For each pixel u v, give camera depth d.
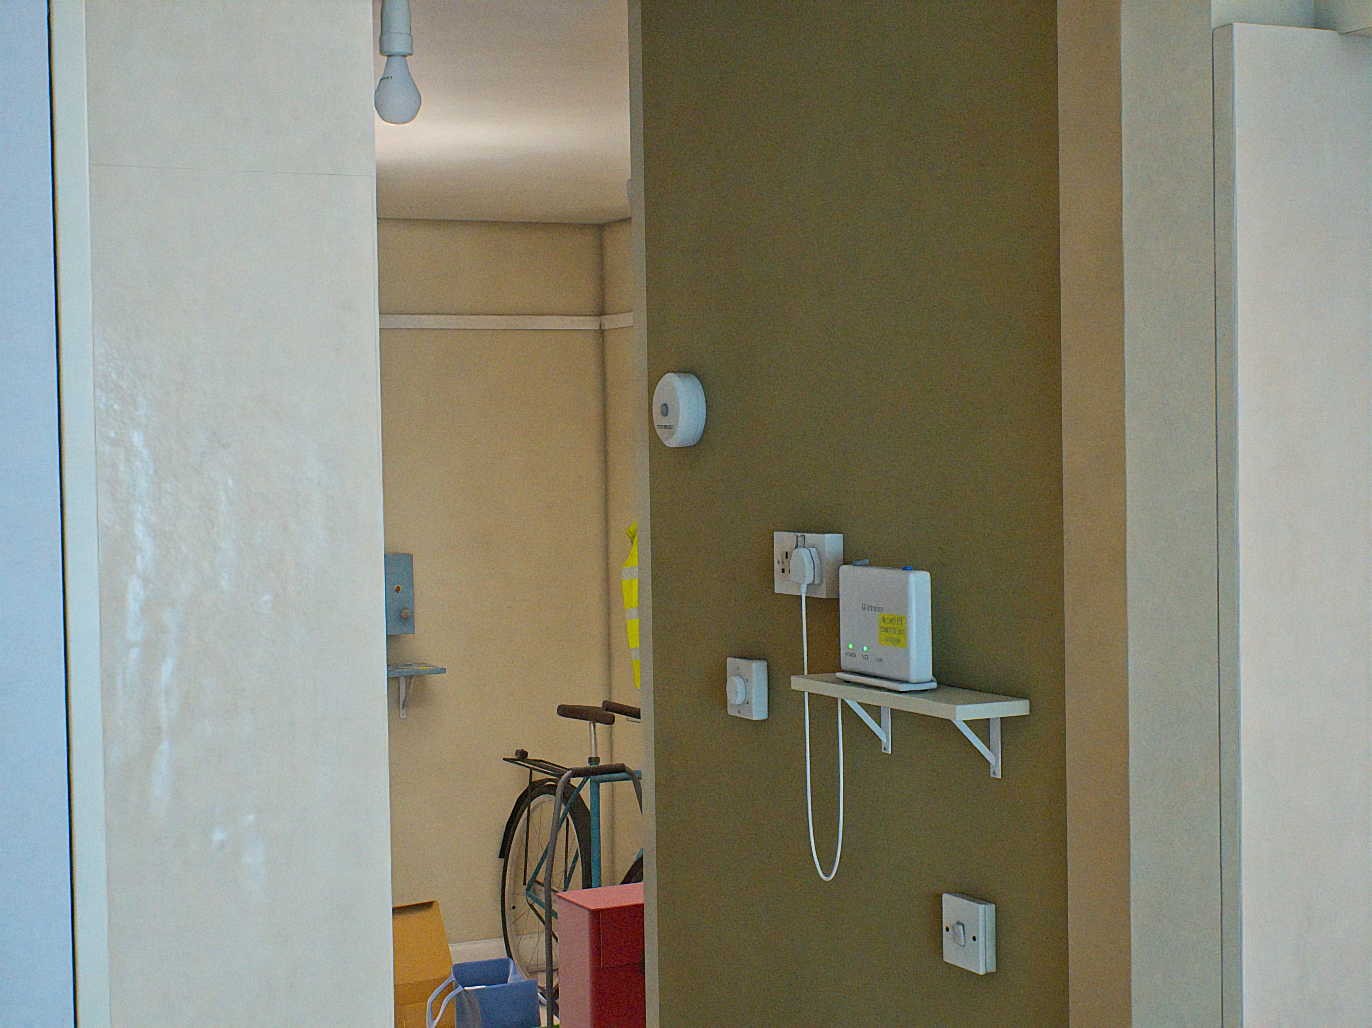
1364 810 2.221
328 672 1.781
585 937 5.583
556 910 7.753
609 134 5.463
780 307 3.210
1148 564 2.269
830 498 3.099
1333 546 2.195
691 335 3.467
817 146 3.102
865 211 2.993
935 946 2.892
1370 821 2.225
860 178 3.002
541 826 7.722
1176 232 2.214
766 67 3.226
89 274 1.179
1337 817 2.206
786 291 3.193
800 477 3.173
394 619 7.330
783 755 3.243
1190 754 2.218
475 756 7.609
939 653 2.863
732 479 3.359
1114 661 2.537
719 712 3.421
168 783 1.727
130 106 1.702
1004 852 2.745
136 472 1.711
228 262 1.738
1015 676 2.713
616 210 7.301
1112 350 2.524
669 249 3.527
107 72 1.694
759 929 3.325
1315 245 2.177
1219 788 2.182
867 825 3.036
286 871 1.770
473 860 7.614
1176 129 2.209
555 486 7.718
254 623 1.754
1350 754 2.211
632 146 3.638
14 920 1.167
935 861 2.886
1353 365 2.201
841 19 3.034
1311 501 2.181
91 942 1.187
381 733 1.801
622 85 4.704
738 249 3.320
